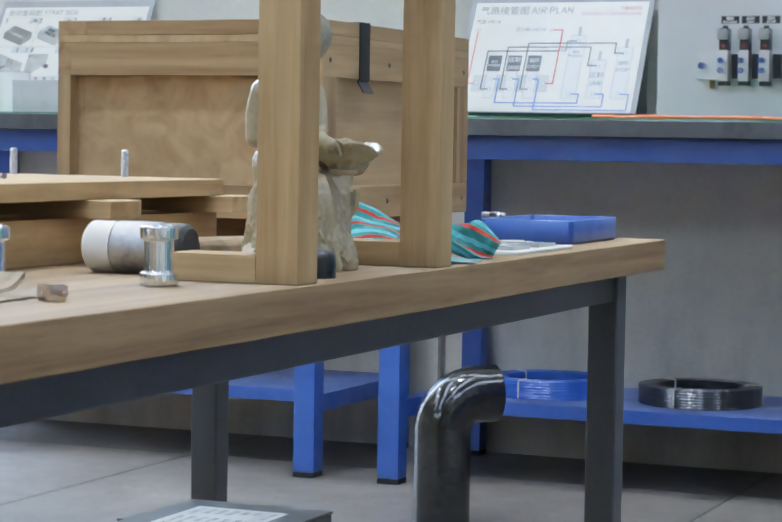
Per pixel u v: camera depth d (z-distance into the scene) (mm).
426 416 4212
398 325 2175
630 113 4902
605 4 5069
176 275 1827
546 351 5189
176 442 5334
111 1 5581
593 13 5069
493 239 2334
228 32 2579
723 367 5026
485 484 4755
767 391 4989
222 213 2593
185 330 1667
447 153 2170
